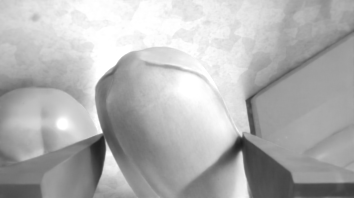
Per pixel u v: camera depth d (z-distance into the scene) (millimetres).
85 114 348
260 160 209
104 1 323
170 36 353
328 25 371
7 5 313
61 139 325
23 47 337
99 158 234
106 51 352
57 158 195
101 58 355
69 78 363
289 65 393
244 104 415
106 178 451
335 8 361
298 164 182
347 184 166
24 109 322
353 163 327
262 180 208
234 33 361
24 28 327
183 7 338
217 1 339
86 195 219
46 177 176
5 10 315
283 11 355
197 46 363
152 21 341
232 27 357
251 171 225
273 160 191
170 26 347
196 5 338
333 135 323
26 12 319
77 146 217
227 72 386
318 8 359
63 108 330
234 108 416
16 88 360
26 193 171
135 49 355
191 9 340
